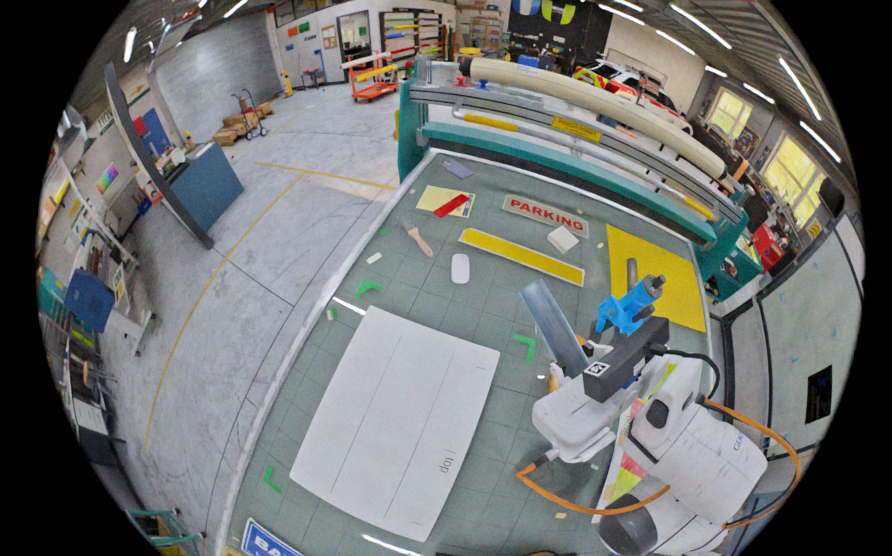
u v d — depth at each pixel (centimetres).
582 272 77.9
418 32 485.3
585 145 325.0
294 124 359.3
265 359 132.8
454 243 84.6
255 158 292.1
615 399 18.6
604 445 15.6
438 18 520.5
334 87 506.5
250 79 406.0
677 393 11.0
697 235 76.4
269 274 173.3
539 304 33.3
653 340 17.6
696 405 11.4
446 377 57.9
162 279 156.2
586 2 406.7
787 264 142.7
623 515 10.1
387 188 235.7
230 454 83.4
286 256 184.6
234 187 225.2
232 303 154.1
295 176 253.0
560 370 26.7
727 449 5.3
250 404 111.4
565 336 30.2
